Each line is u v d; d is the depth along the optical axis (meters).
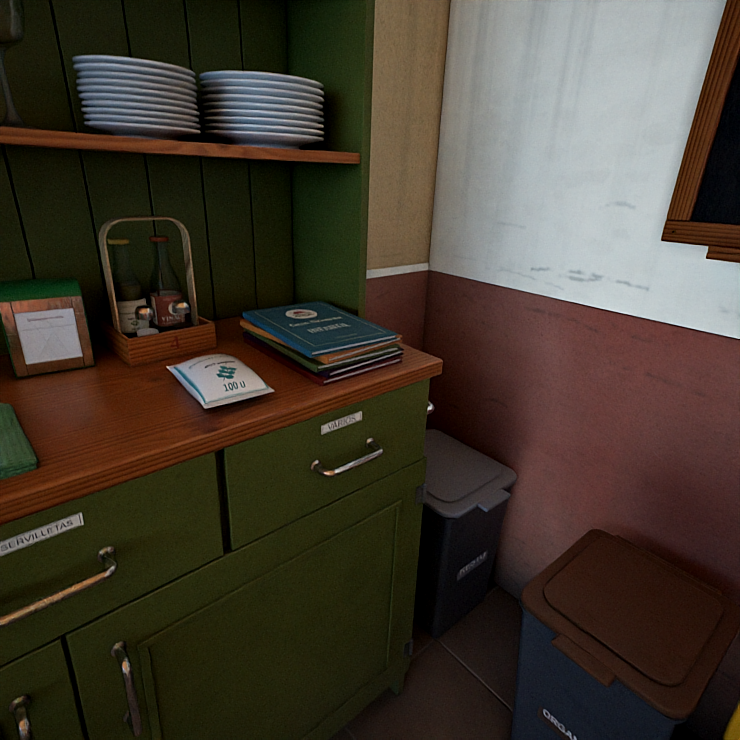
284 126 0.810
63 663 0.594
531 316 1.250
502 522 1.382
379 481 0.885
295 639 0.864
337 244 1.009
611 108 1.013
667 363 1.036
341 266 1.015
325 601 0.888
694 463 1.040
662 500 1.107
